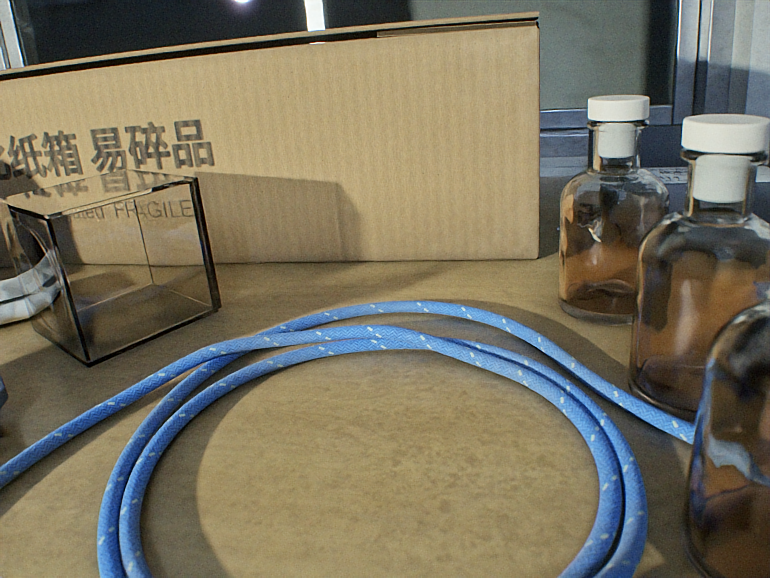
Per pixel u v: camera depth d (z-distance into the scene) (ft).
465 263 1.222
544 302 1.015
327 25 2.202
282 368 0.875
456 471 0.634
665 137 1.784
